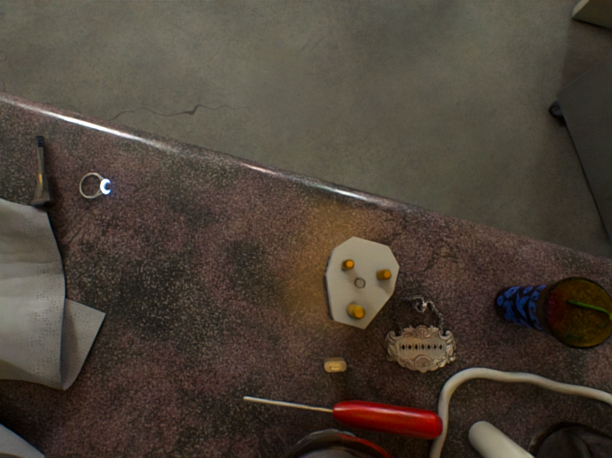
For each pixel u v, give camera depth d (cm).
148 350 28.1
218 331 28.2
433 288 28.6
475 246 29.1
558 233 117.8
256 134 122.1
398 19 127.4
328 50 126.0
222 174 29.8
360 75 124.8
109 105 123.5
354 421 25.8
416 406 27.5
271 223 29.3
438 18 127.4
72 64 125.4
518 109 123.2
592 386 27.7
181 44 126.3
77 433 27.3
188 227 29.3
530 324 23.8
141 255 29.0
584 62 125.3
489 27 127.0
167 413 27.5
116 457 27.1
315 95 123.9
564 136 121.9
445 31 126.8
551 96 123.7
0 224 28.2
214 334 28.2
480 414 27.4
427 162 120.9
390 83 124.4
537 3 128.1
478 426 26.8
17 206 28.1
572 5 128.0
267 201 29.5
